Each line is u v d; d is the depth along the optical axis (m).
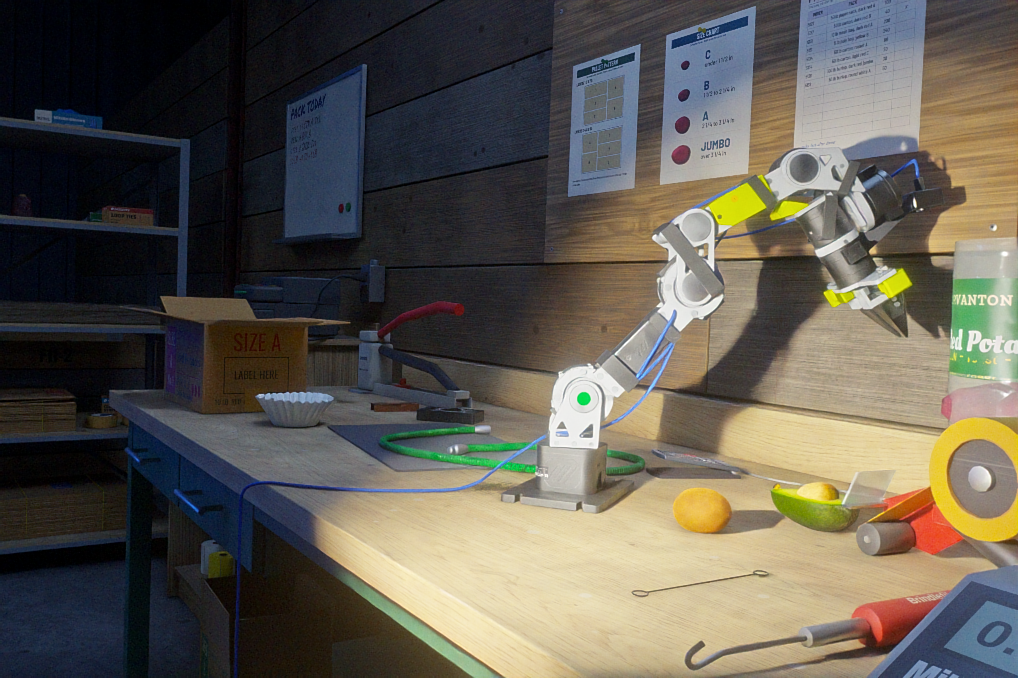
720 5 1.576
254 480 1.213
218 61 4.384
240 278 4.025
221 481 1.347
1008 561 0.806
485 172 2.270
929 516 0.933
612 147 1.819
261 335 1.873
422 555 0.874
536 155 2.079
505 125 2.192
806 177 1.117
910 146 1.267
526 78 2.118
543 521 1.030
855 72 1.344
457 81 2.398
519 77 2.143
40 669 2.644
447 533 0.960
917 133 1.258
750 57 1.516
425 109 2.546
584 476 1.134
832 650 0.668
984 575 0.543
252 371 1.866
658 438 1.687
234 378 1.846
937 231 1.232
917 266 1.276
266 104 3.751
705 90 1.603
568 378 1.149
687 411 1.623
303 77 3.384
